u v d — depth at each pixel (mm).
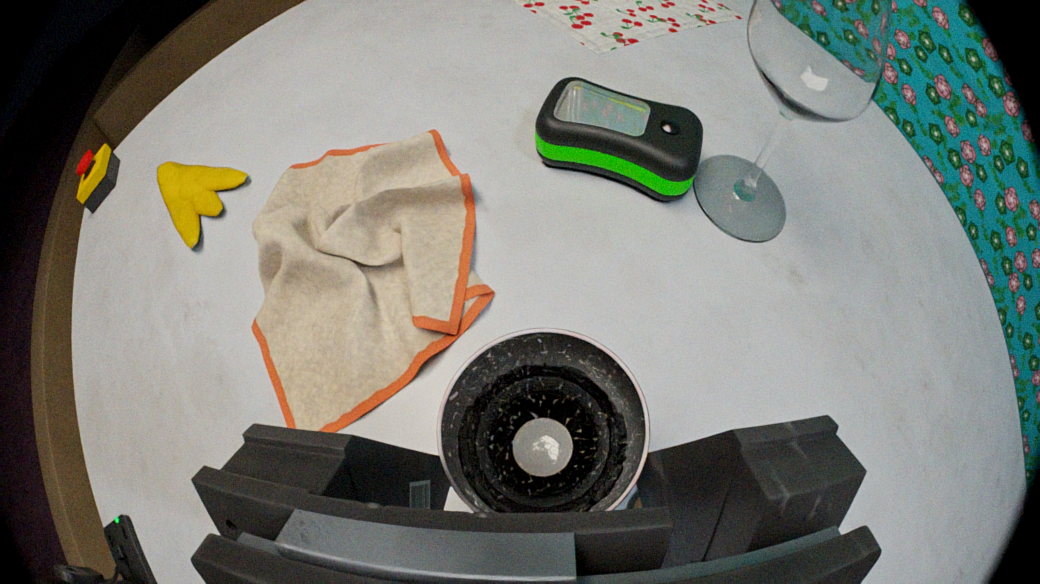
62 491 427
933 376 215
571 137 265
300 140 340
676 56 350
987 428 172
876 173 291
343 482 71
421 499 117
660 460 121
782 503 54
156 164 369
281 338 268
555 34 369
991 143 135
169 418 253
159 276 303
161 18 1493
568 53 355
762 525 56
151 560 205
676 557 94
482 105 333
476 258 280
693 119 260
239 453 71
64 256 795
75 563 336
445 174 305
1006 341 194
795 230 273
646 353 250
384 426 245
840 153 300
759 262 265
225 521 58
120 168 391
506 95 336
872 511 190
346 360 248
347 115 345
